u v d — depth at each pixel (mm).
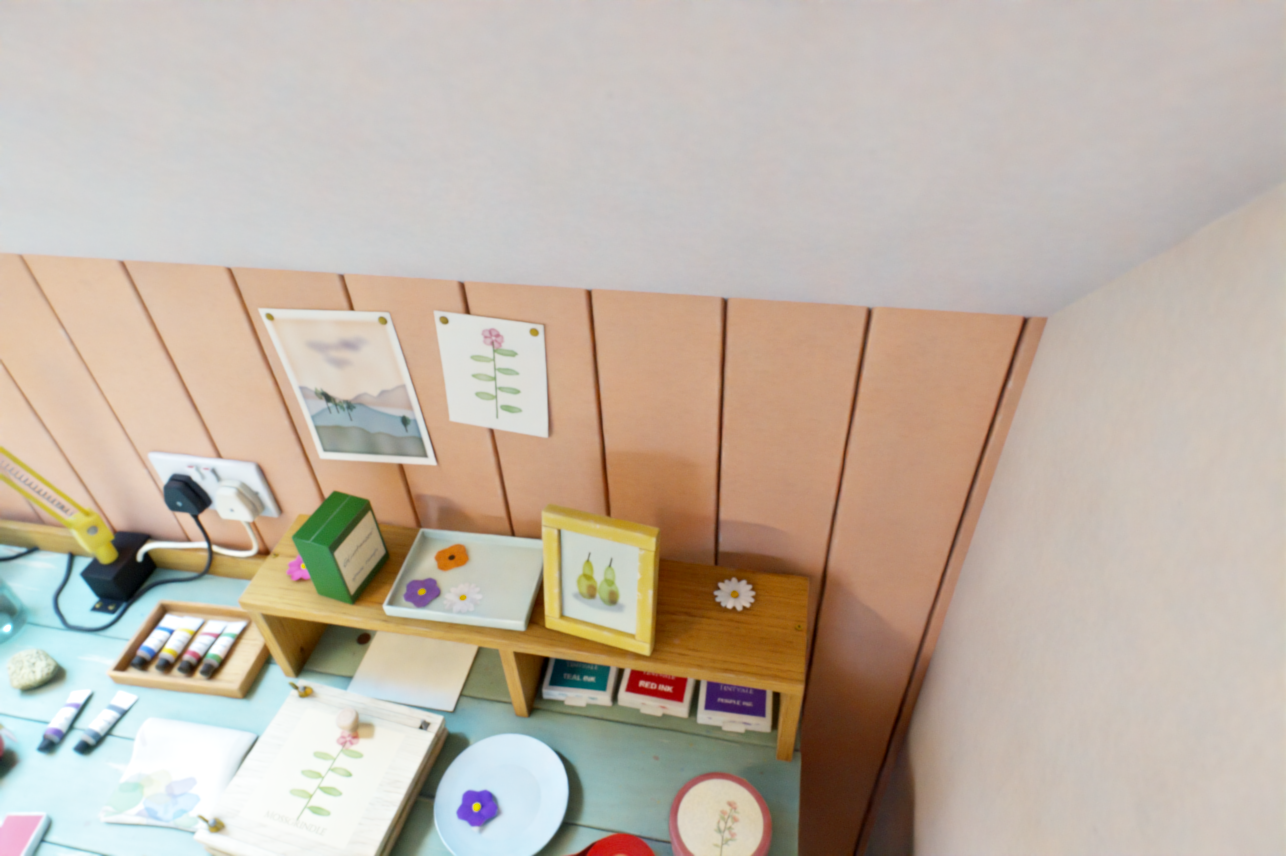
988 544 751
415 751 856
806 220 463
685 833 764
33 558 1151
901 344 684
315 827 799
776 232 492
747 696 907
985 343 668
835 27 263
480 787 855
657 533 726
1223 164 335
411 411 855
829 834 1283
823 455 782
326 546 801
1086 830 482
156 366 893
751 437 786
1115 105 295
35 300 865
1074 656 524
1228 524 364
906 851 983
